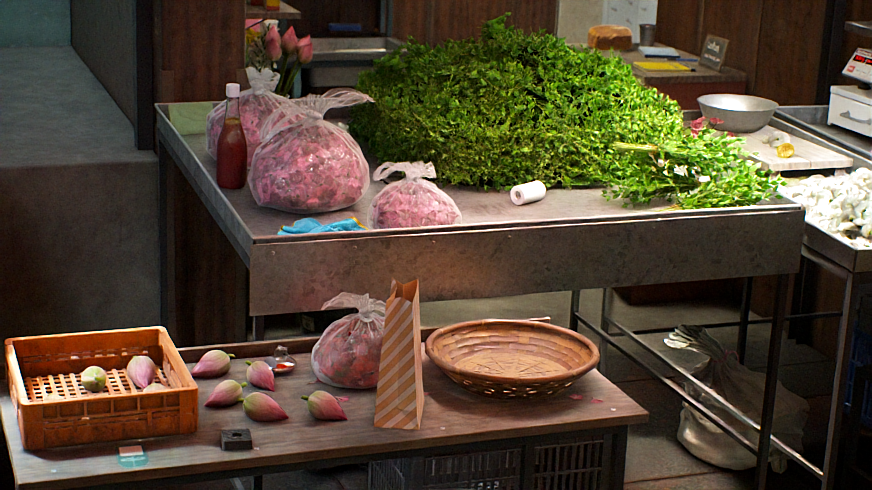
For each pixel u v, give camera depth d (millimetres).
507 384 2947
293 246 3056
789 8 5278
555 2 7043
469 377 2844
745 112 4355
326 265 3093
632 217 3325
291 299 3088
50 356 2873
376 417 2739
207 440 2657
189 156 3623
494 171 3597
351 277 3120
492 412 2830
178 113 3932
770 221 3440
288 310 3093
